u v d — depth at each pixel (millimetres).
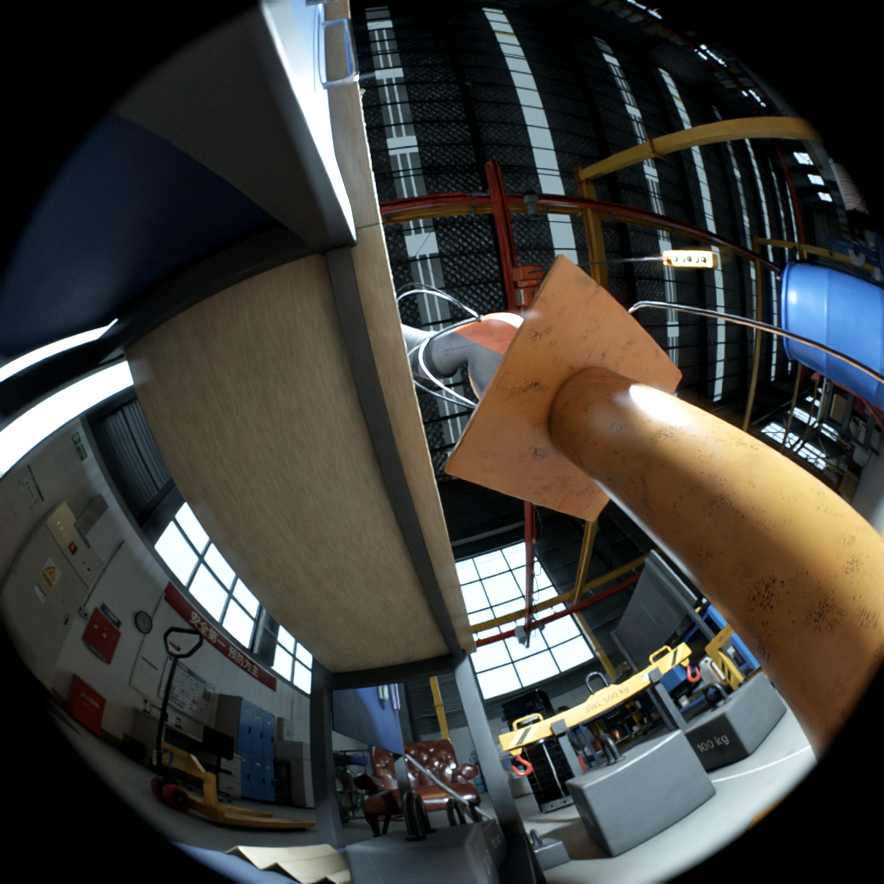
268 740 2496
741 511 143
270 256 257
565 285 332
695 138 941
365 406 386
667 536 212
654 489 226
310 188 125
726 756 229
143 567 2310
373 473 458
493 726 6307
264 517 449
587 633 6071
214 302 295
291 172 97
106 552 1718
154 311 232
